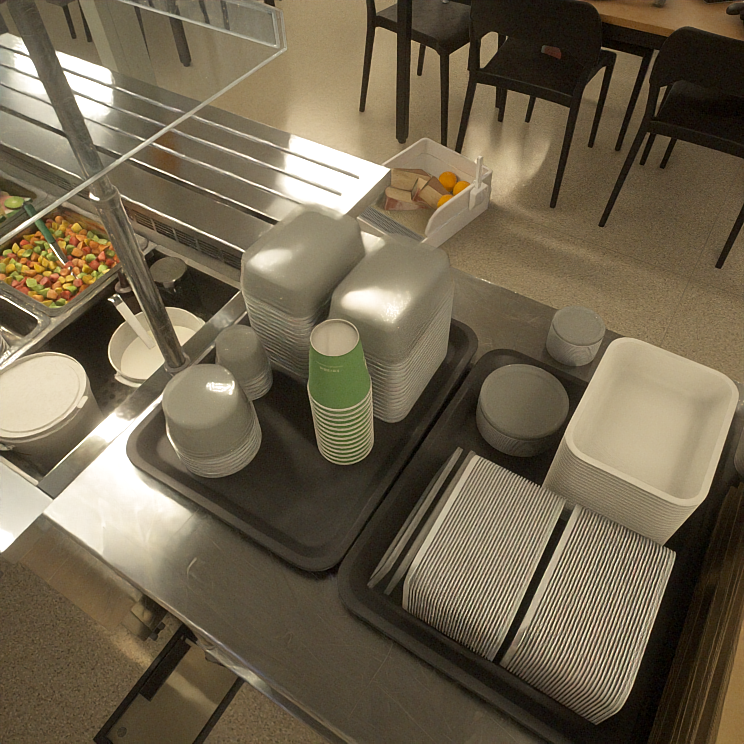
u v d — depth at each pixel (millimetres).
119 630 1584
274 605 739
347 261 876
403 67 2622
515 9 2114
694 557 768
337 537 780
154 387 990
